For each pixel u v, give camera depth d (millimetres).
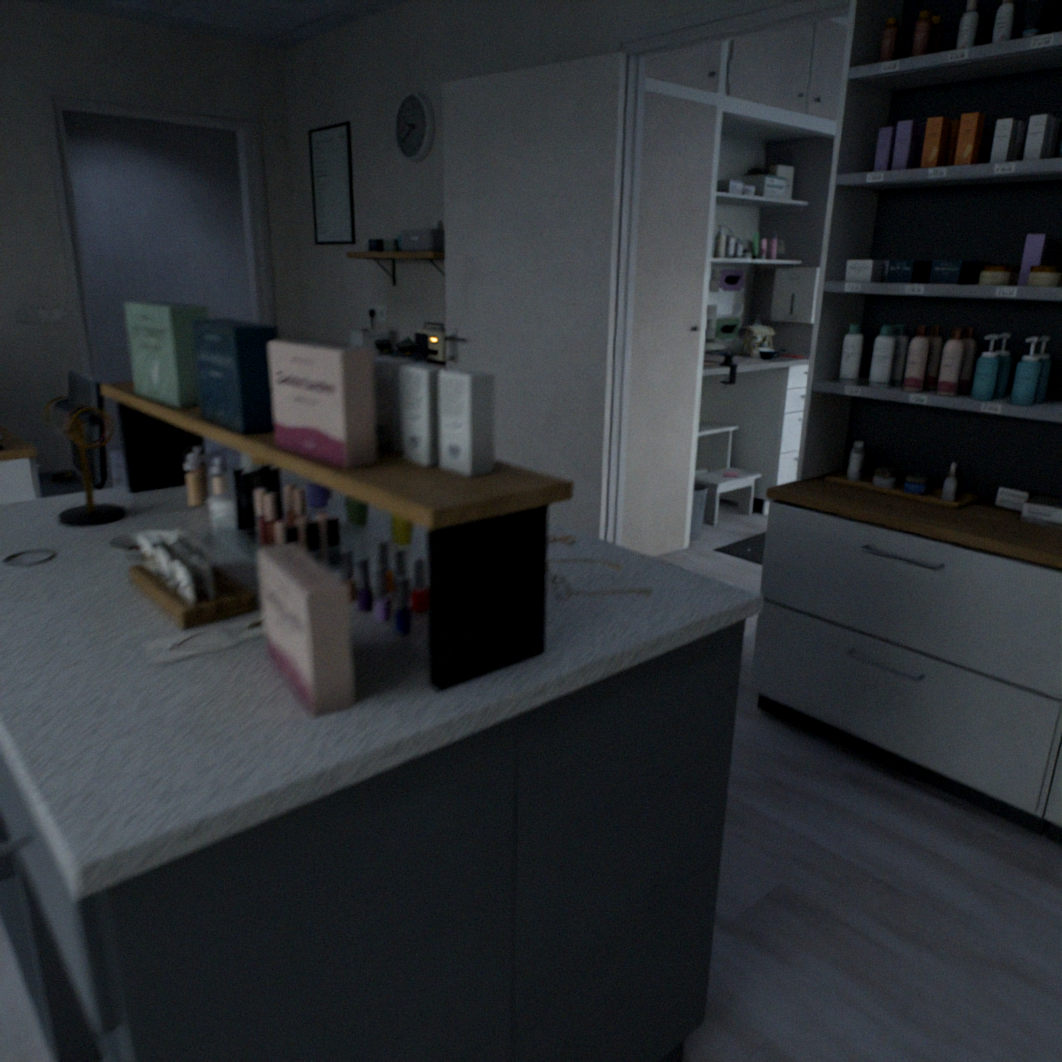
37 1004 1492
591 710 1071
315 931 859
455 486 946
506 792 1001
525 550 982
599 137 3180
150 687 948
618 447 3559
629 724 1133
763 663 2612
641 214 3516
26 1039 1536
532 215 3466
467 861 985
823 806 2245
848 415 2657
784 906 1889
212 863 761
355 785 848
